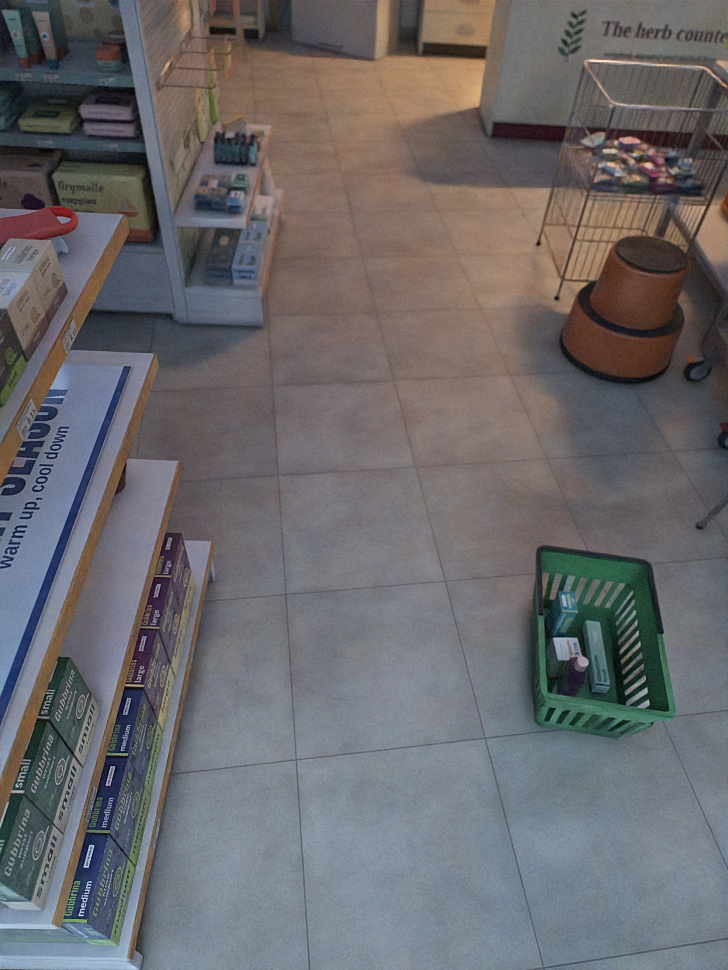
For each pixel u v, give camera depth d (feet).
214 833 4.674
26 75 6.879
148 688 4.191
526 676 5.593
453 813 4.838
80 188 7.524
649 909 4.488
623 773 5.089
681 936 4.392
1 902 2.995
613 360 8.142
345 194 11.531
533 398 8.055
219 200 7.740
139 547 4.449
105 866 3.497
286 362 8.297
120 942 3.794
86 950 3.762
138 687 4.094
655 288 7.602
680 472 7.320
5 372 2.531
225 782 4.907
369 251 10.248
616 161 8.128
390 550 6.411
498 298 9.524
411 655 5.673
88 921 3.285
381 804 4.856
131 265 8.135
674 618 6.048
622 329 7.932
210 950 4.220
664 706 4.765
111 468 3.586
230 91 14.682
